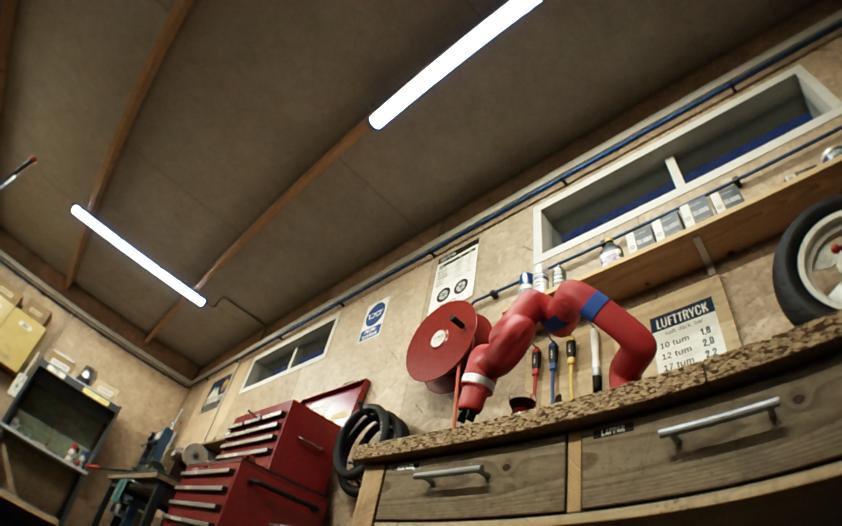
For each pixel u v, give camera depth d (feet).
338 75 7.493
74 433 12.976
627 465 1.793
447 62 6.274
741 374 1.563
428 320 6.379
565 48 6.365
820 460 1.188
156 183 10.350
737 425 1.520
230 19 6.960
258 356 13.043
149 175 10.186
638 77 6.395
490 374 3.108
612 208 6.699
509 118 7.488
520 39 6.428
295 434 6.230
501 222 7.700
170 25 6.688
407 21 6.570
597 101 6.879
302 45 7.166
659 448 1.728
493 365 3.048
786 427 1.357
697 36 5.647
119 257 13.220
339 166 8.988
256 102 8.180
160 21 7.114
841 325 1.300
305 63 7.416
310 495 5.878
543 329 5.437
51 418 12.580
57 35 7.509
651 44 5.954
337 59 7.267
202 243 11.746
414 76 7.112
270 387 10.904
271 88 7.899
